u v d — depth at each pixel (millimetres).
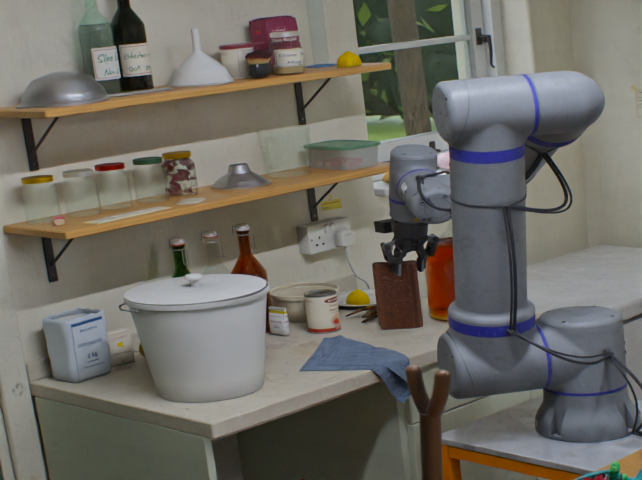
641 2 4239
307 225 3724
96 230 3029
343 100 3798
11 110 2998
